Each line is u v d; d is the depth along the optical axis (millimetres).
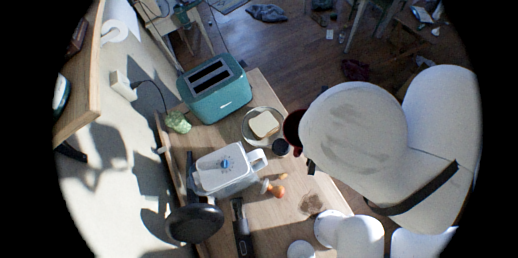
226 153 521
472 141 105
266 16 2268
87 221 297
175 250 523
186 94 663
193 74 697
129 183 488
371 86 122
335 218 505
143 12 1282
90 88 231
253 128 756
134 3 1135
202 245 605
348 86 124
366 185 125
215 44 2222
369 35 2089
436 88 123
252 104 839
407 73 1841
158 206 565
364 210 1384
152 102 932
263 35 2211
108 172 429
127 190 466
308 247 544
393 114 116
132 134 621
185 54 2203
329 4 2274
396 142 116
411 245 298
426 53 1931
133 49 986
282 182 695
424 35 1194
